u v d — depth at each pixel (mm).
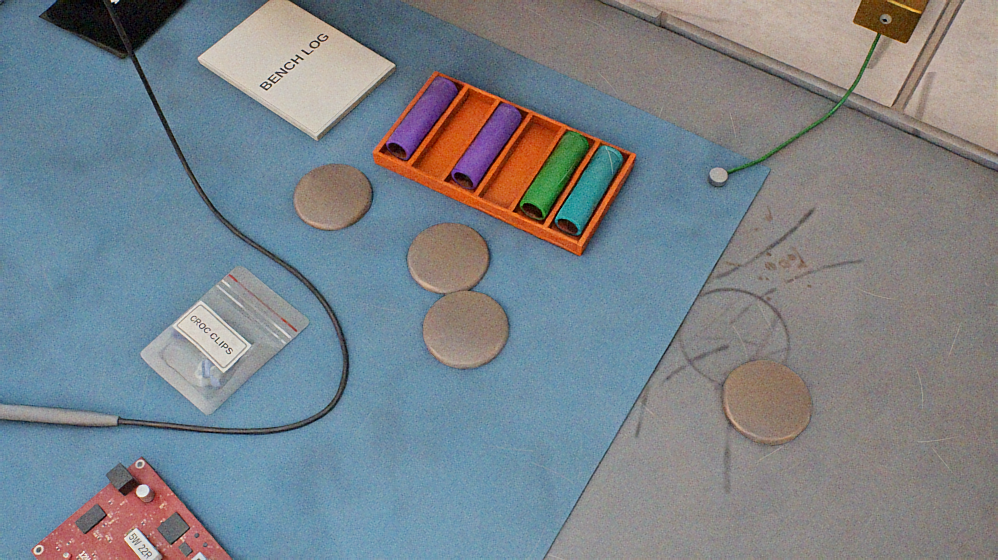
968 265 650
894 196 680
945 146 716
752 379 600
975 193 681
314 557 550
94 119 719
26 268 651
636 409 598
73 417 583
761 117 718
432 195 680
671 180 686
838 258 654
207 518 562
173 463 579
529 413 595
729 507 565
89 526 550
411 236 663
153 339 623
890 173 691
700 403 600
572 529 559
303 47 746
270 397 601
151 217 672
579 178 674
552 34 763
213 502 567
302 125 706
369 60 739
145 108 724
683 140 705
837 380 607
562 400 599
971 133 693
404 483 572
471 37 759
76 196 682
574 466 577
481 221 669
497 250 656
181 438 587
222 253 656
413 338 622
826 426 591
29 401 600
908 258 653
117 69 744
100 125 715
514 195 675
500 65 744
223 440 587
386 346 619
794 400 593
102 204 678
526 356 615
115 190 684
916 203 677
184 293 640
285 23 760
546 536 555
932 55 665
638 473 576
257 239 662
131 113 721
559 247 657
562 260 652
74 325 628
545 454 581
